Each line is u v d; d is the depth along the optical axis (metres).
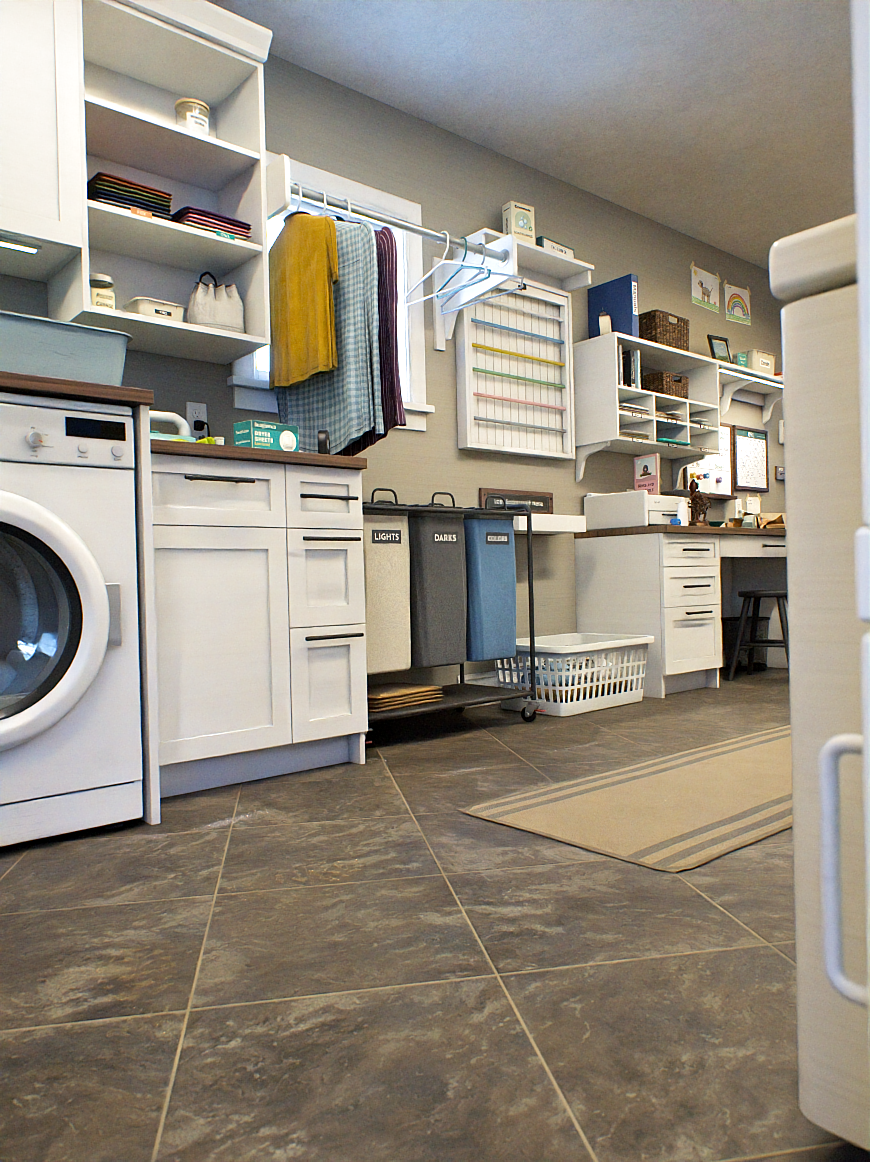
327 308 2.524
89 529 1.870
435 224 3.526
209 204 2.852
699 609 3.889
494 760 2.551
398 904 1.439
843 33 2.994
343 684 2.489
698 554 3.903
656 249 4.554
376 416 2.537
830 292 0.745
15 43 2.174
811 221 4.605
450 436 3.567
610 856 1.656
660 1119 0.855
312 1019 1.068
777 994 1.101
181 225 2.476
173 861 1.693
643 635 3.711
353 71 3.144
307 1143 0.832
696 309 4.801
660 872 1.561
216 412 2.872
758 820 1.859
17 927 1.382
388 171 3.368
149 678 1.954
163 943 1.306
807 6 2.845
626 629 3.863
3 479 1.758
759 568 4.855
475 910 1.405
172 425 2.770
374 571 2.751
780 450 5.415
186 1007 1.106
